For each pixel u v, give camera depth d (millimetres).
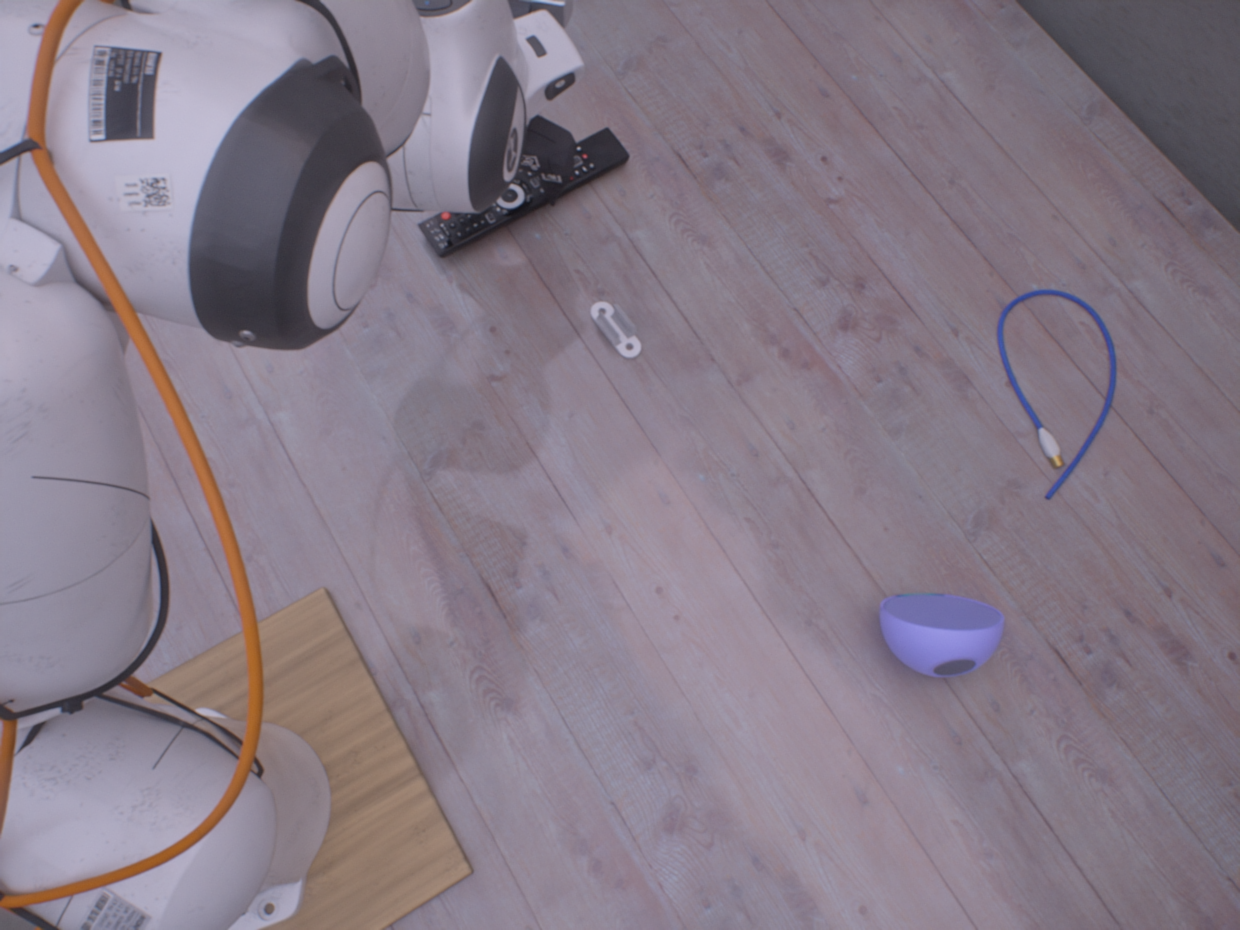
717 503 965
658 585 937
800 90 1139
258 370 1011
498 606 929
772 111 1128
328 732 877
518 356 1019
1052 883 849
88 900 481
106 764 498
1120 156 1110
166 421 991
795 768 880
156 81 361
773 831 862
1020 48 1162
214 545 947
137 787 494
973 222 1079
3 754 424
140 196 358
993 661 914
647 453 983
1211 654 918
